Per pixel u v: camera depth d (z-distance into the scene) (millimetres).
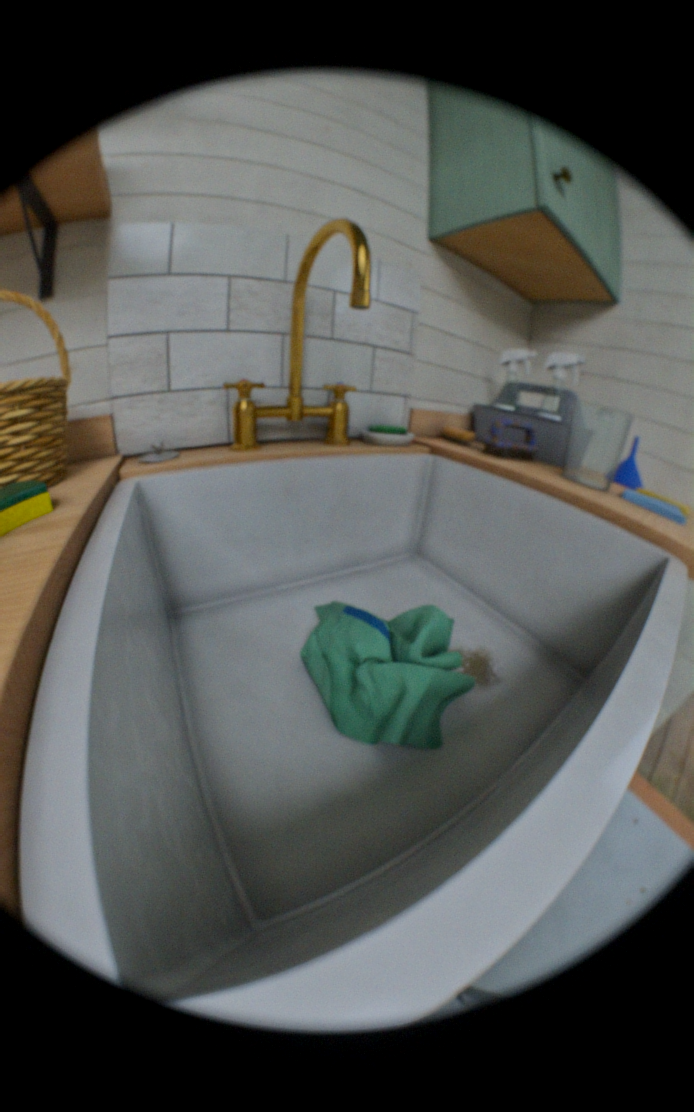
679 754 616
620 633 305
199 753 274
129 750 115
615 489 455
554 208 248
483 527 509
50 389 234
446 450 585
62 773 66
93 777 72
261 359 472
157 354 390
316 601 526
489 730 306
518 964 242
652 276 338
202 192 280
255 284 400
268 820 220
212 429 492
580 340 605
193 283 357
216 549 464
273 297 424
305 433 577
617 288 417
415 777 263
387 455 547
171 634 422
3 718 64
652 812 477
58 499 240
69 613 135
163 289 342
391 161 340
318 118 242
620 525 314
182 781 184
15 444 214
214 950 64
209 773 255
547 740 227
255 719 321
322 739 304
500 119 177
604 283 398
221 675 373
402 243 463
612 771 69
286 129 245
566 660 385
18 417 205
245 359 460
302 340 442
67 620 130
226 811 223
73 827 52
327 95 205
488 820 102
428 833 208
